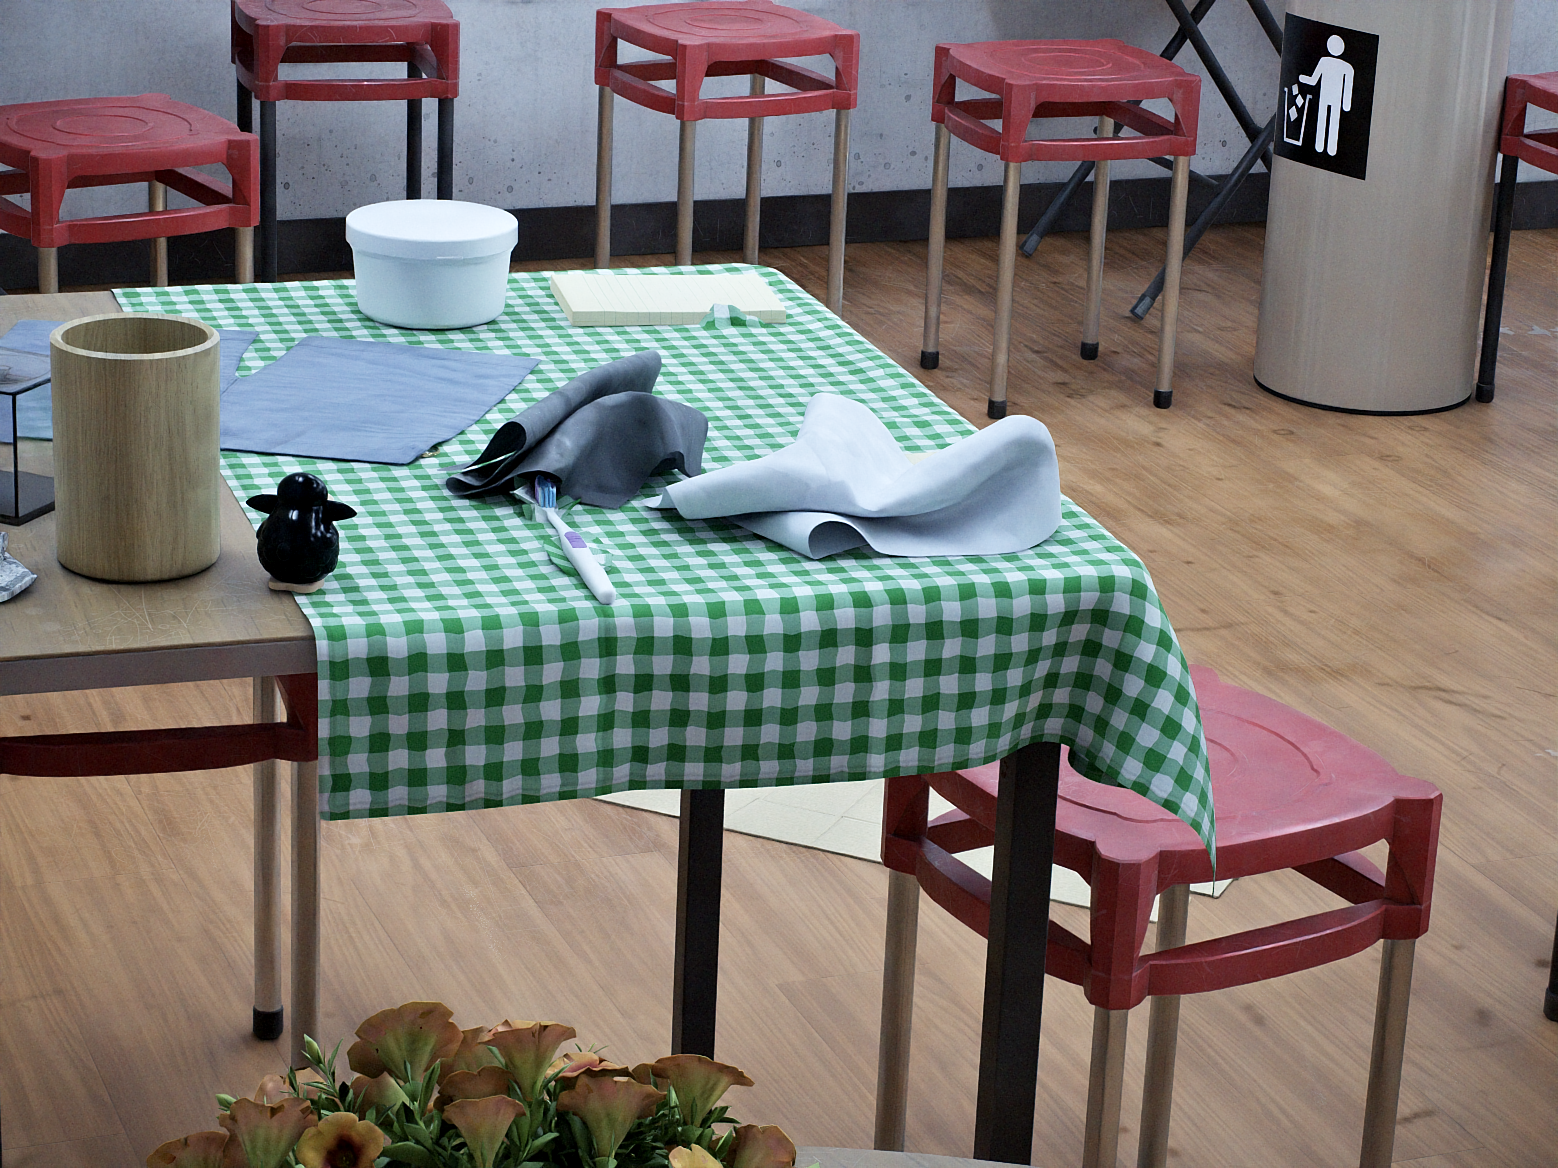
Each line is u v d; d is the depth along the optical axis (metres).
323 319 2.498
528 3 5.556
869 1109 3.020
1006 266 4.891
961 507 2.110
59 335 1.962
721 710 1.984
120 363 1.926
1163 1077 2.800
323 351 2.413
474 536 2.068
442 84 5.070
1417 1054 3.161
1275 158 5.080
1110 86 4.841
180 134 4.298
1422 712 3.958
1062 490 4.668
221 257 5.499
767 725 1.996
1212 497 4.666
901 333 5.367
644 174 5.718
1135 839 2.397
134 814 3.543
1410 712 3.957
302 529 1.951
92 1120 2.945
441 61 5.060
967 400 5.044
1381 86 4.908
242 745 2.723
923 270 5.734
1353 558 4.454
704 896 2.787
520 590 1.983
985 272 5.738
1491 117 4.981
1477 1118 3.050
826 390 2.383
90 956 3.236
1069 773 2.503
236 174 4.299
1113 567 2.057
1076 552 2.083
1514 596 4.343
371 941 3.290
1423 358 5.039
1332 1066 3.132
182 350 1.939
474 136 5.593
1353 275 4.999
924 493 2.073
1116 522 4.550
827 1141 2.963
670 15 5.180
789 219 5.828
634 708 1.971
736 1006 3.194
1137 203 6.053
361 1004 3.167
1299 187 5.019
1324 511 4.629
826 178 5.836
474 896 3.393
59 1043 3.072
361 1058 0.967
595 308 2.512
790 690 1.993
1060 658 2.060
